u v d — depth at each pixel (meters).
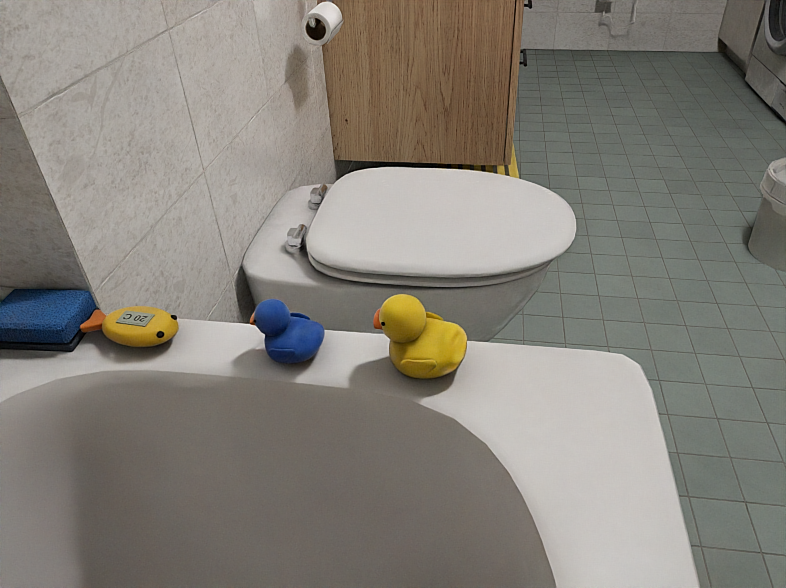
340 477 0.608
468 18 1.324
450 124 1.482
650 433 0.494
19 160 0.550
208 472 0.639
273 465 0.616
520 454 0.483
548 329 1.469
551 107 2.646
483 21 1.322
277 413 0.580
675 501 0.443
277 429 0.590
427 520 0.594
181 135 0.806
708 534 1.025
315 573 0.681
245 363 0.581
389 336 0.533
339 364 0.574
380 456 0.579
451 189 1.088
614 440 0.490
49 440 0.595
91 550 0.669
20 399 0.568
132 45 0.682
